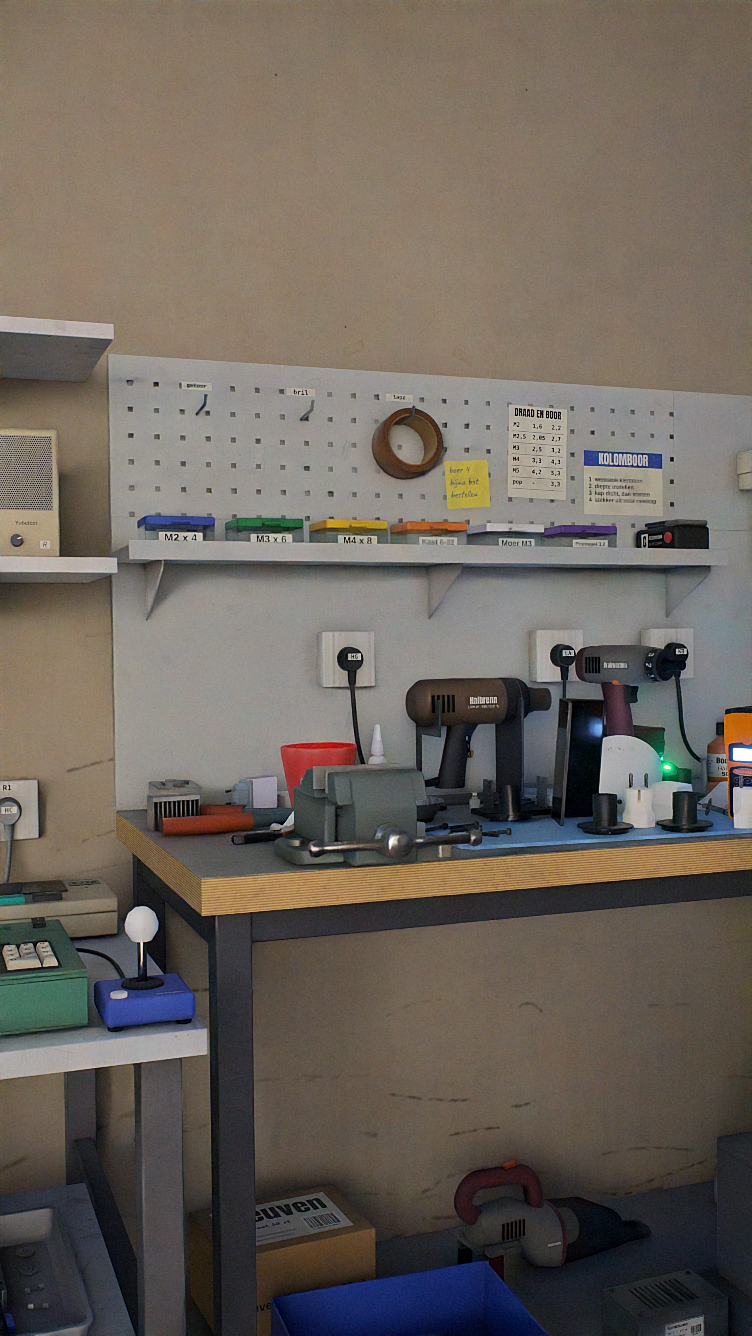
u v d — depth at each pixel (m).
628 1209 2.104
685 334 2.217
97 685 1.883
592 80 2.147
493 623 2.076
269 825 1.668
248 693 1.938
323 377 1.970
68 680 1.868
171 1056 1.202
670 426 2.184
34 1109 1.862
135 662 1.878
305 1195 1.891
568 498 2.119
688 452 2.197
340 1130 2.025
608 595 2.148
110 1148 1.901
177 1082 1.225
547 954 2.146
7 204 1.828
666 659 1.827
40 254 1.844
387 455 1.946
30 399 1.843
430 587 2.025
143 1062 1.213
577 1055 2.169
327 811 1.403
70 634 1.868
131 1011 1.206
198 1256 1.800
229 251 1.939
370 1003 2.039
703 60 2.220
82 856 1.880
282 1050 1.990
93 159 1.868
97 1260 1.407
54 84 1.847
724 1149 1.869
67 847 1.872
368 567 2.000
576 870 1.483
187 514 1.901
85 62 1.862
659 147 2.193
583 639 2.133
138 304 1.894
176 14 1.906
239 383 1.925
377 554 1.844
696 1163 2.254
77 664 1.872
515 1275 1.890
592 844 1.518
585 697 2.136
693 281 2.221
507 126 2.095
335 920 1.414
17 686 1.844
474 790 2.069
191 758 1.909
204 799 1.917
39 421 1.848
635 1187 2.212
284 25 1.963
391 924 1.437
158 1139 1.220
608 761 1.739
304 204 1.979
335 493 1.980
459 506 2.051
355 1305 1.692
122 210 1.883
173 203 1.909
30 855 1.854
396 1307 1.710
